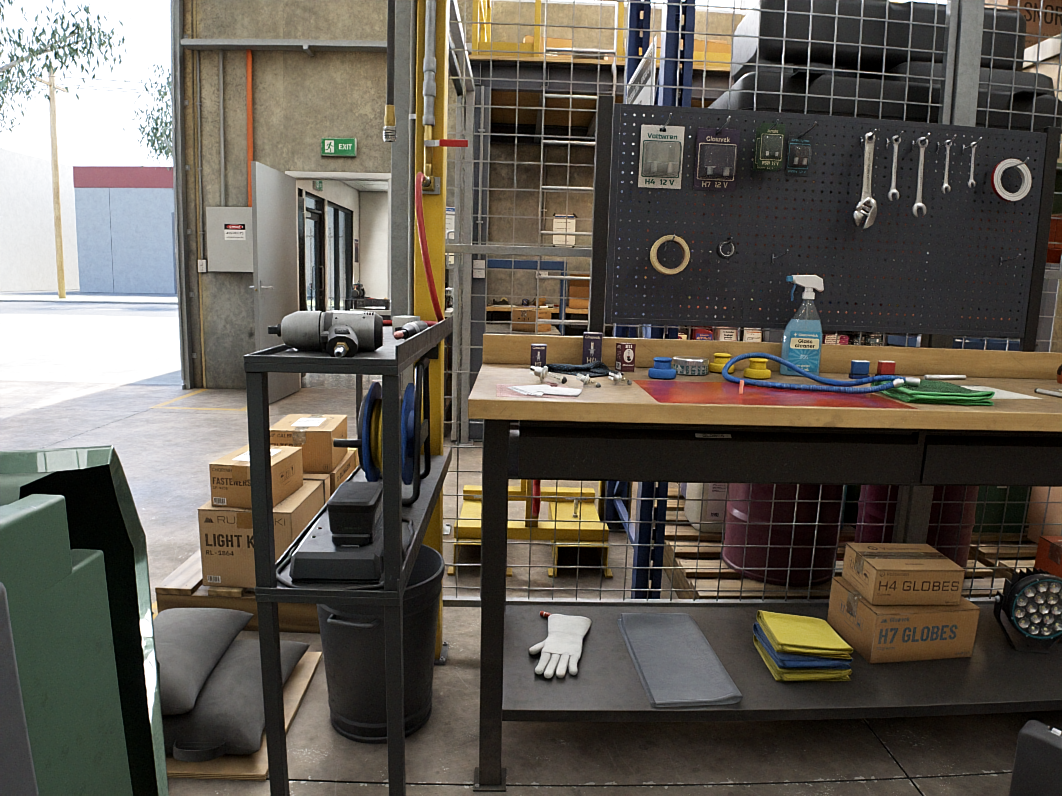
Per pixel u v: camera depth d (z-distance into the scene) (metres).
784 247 1.805
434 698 1.791
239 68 6.038
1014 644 1.725
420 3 1.672
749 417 1.303
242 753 1.478
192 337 6.428
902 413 1.311
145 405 5.580
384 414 0.976
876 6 2.019
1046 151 1.780
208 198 6.221
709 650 1.667
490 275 6.413
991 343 4.085
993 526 2.745
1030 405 1.407
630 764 1.556
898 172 1.780
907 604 1.665
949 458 1.377
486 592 1.390
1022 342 1.873
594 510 2.932
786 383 1.520
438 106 1.715
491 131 6.184
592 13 6.048
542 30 6.061
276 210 5.781
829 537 2.227
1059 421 1.324
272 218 5.701
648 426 1.348
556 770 1.531
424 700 1.662
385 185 11.402
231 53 6.014
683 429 1.375
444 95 1.713
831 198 1.787
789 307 1.832
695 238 1.795
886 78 2.064
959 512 2.223
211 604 2.072
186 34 5.968
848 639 1.744
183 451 4.181
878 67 2.078
